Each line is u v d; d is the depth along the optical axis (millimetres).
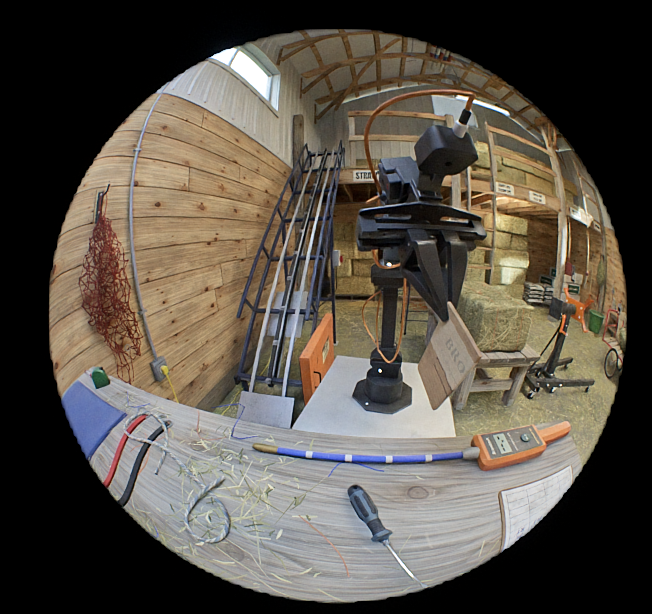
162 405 495
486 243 4170
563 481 180
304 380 1352
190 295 1385
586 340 2309
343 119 4392
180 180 1121
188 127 1007
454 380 194
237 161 1716
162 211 1039
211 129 1248
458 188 2838
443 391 215
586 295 3506
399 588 118
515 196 2690
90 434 278
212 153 1358
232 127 1497
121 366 767
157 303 1095
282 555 197
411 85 3790
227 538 208
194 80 731
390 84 3711
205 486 294
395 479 336
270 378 1575
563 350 2184
